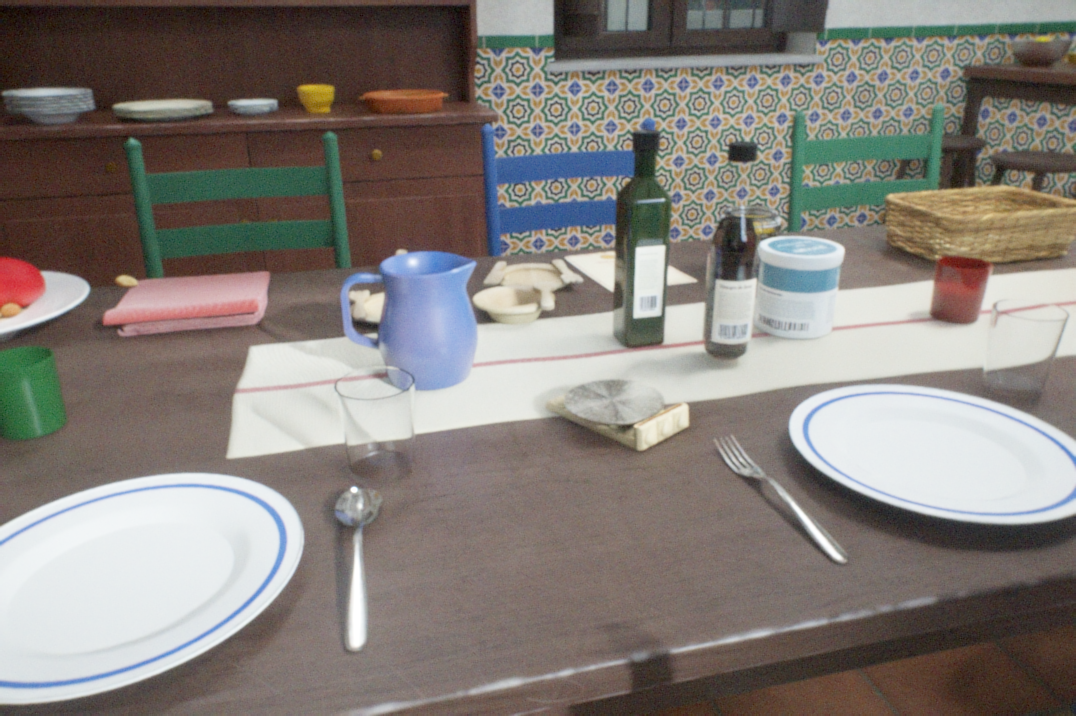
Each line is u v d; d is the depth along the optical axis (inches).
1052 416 33.91
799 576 24.47
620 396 33.91
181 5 99.16
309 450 31.95
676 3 130.26
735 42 134.98
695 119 129.82
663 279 40.11
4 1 94.84
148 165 96.69
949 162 126.75
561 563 25.16
